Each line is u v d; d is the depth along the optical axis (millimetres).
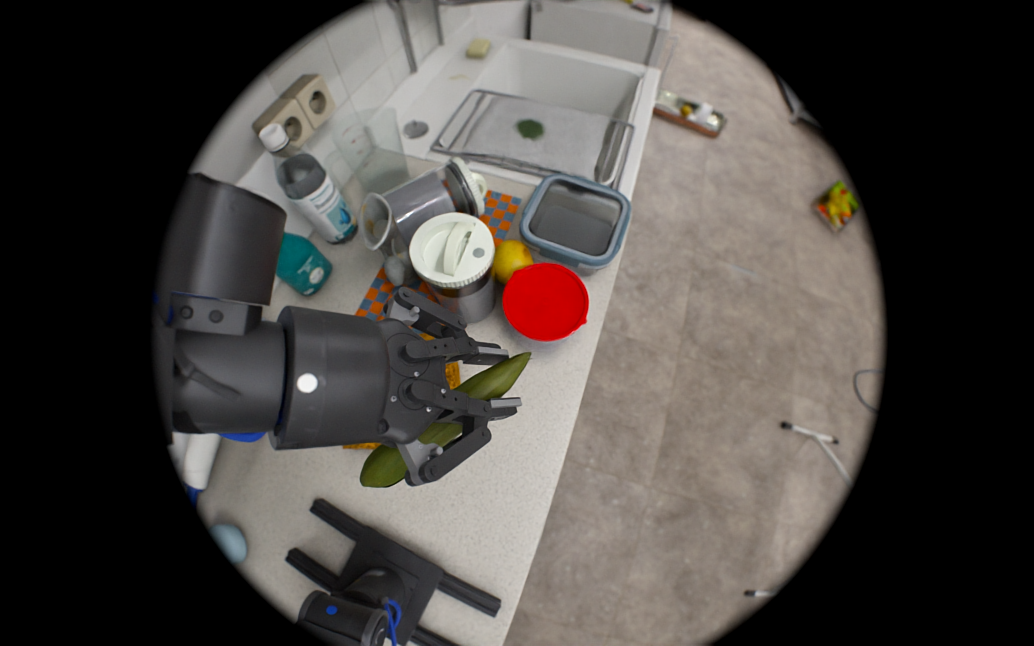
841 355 1477
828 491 1245
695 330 1517
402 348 199
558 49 856
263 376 127
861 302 1591
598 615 1110
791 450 1319
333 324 153
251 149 432
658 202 1785
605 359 1465
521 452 482
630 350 1480
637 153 700
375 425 162
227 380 116
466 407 212
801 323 1537
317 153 565
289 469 466
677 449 1329
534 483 467
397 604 342
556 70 896
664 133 1999
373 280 581
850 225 1794
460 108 738
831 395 1404
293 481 460
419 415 191
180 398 103
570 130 704
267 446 477
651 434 1352
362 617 272
